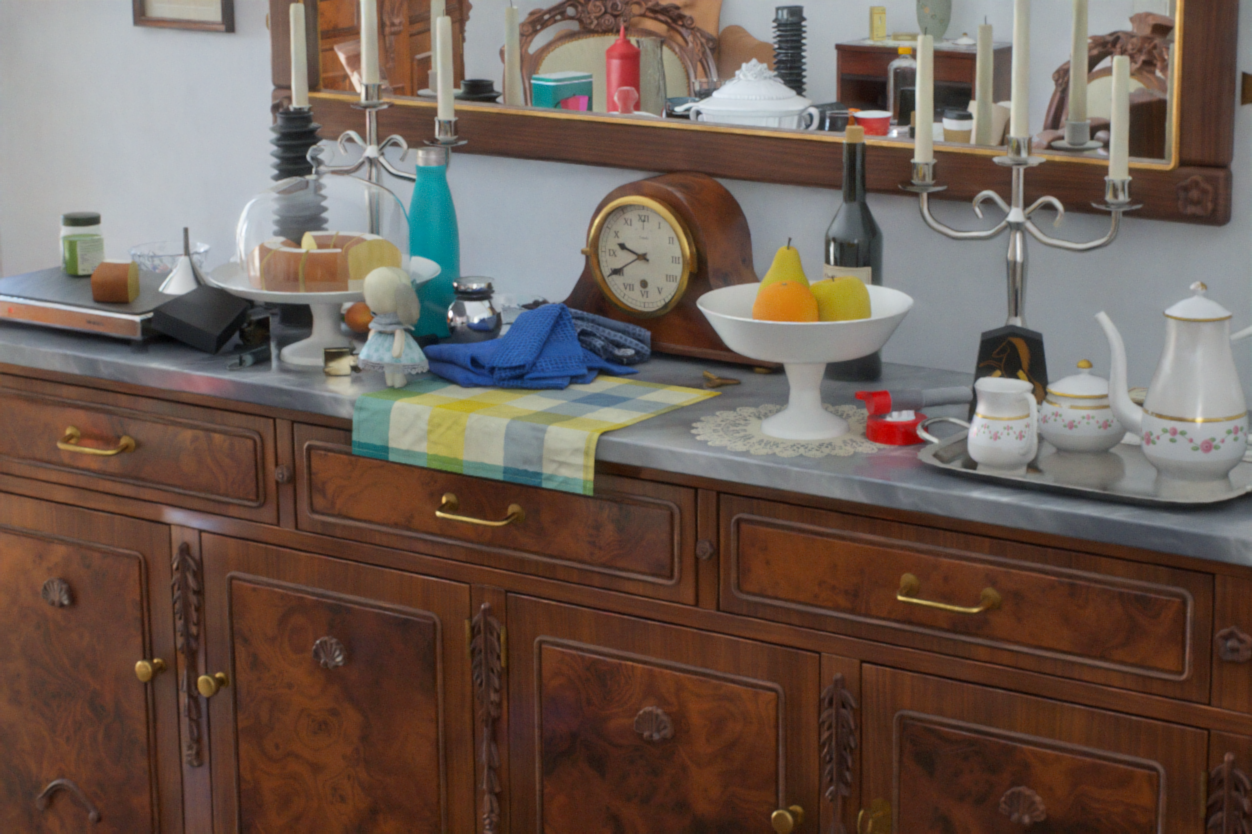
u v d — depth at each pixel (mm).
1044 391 3538
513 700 3702
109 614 4082
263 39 4395
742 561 3457
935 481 3290
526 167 4163
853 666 3402
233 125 4462
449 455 3630
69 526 4099
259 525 3893
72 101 4644
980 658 3303
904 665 3362
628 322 3918
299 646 3888
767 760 3492
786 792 3490
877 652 3380
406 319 3715
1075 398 3343
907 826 3397
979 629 3292
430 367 3835
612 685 3603
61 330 4129
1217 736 3154
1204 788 3166
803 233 3924
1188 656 3150
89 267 4245
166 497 3981
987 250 3772
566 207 4137
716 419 3578
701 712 3534
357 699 3848
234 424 3884
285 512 3862
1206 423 3225
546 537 3617
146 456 3982
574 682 3636
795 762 3474
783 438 3484
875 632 3376
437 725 3782
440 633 3745
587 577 3598
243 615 3936
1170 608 3152
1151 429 3256
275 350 3988
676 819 3586
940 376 3794
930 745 3358
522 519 3630
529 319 3824
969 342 3813
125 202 4621
